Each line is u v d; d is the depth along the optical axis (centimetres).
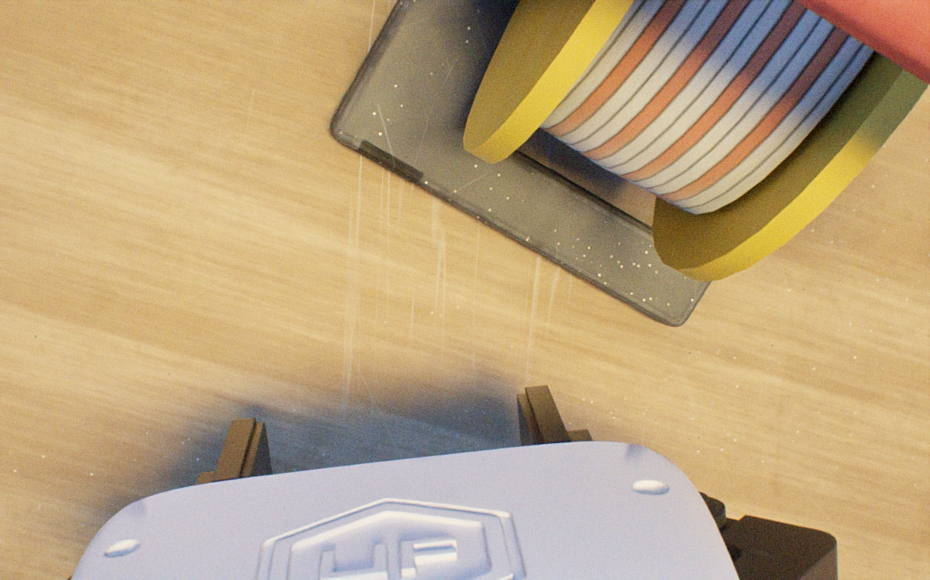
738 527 23.7
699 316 35.0
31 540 35.4
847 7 14.9
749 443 36.0
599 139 24.2
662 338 35.1
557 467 21.5
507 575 17.8
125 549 20.6
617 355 35.2
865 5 14.9
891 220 34.7
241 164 33.3
